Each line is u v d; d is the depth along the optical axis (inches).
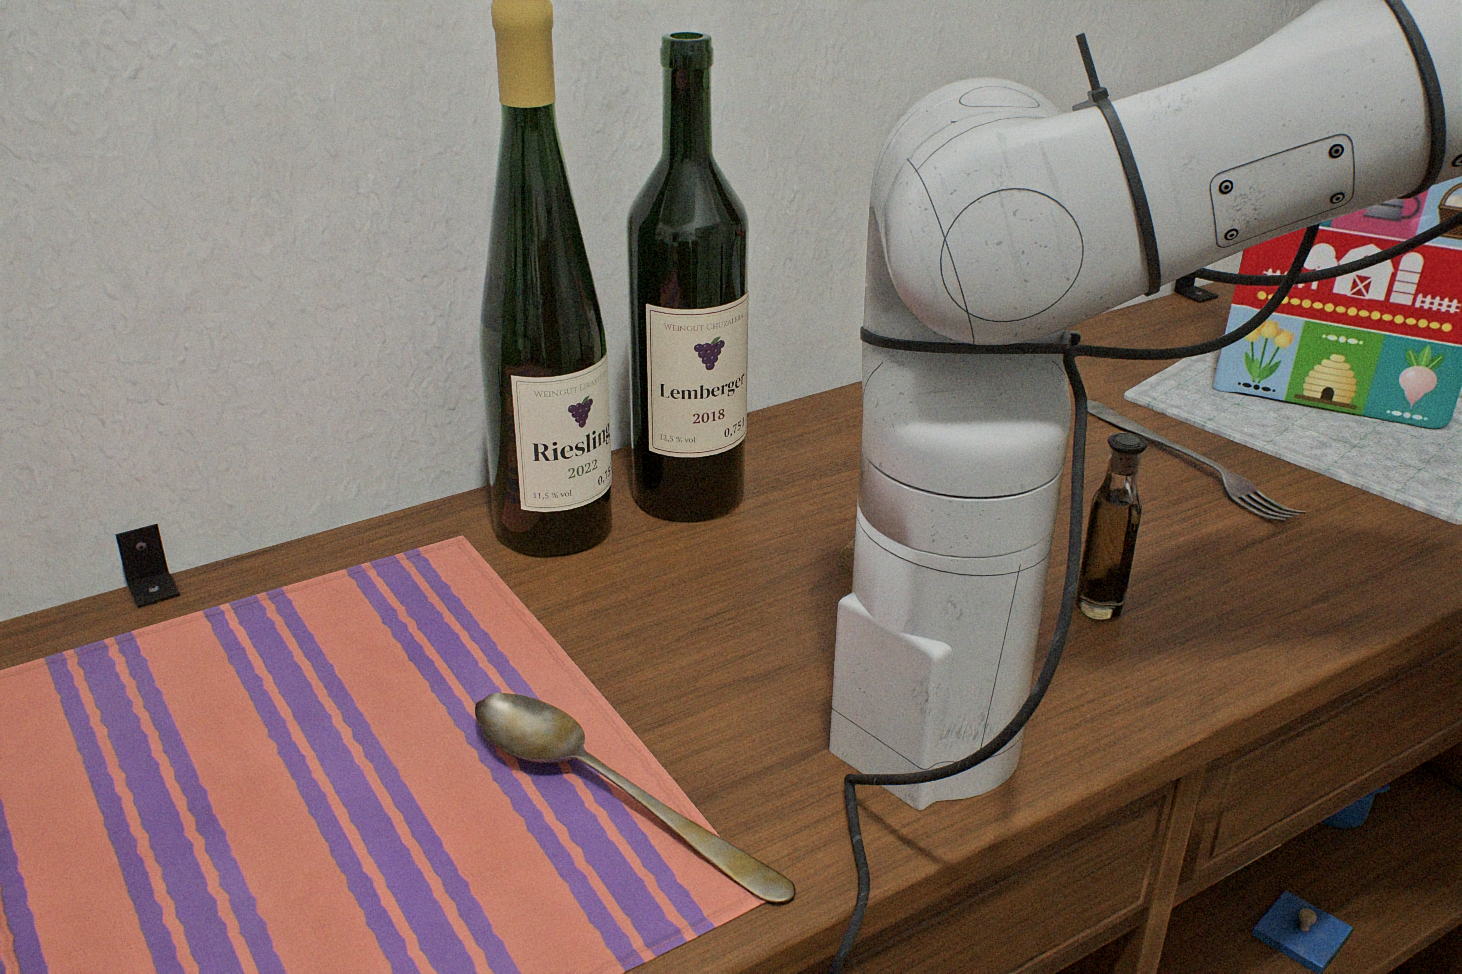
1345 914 45.67
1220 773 30.54
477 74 32.87
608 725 28.66
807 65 37.75
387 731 28.43
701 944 23.77
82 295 30.24
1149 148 20.12
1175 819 30.62
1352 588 33.35
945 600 24.58
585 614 32.10
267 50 30.10
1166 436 39.98
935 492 23.60
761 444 39.30
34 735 28.21
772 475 37.78
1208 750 29.04
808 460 38.53
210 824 26.08
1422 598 33.01
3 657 30.47
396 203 33.17
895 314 24.52
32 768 27.36
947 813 26.58
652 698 29.48
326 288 33.15
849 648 26.46
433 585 33.00
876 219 23.30
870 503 24.83
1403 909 45.88
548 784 27.12
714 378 33.64
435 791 26.91
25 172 28.59
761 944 23.78
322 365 33.95
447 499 36.50
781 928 24.09
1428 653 33.68
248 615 31.87
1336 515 36.27
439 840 25.78
